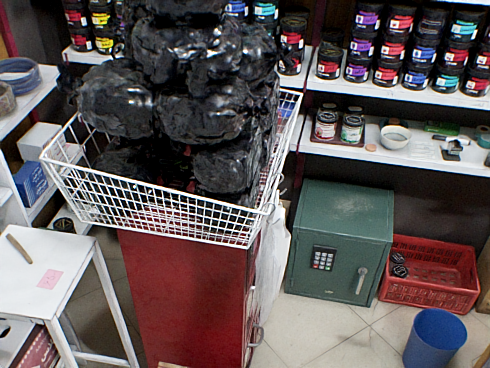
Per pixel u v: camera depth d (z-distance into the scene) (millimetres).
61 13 1928
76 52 1730
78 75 2112
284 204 2292
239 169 951
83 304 2246
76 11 1627
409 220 2290
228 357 1572
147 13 965
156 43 853
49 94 2044
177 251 1254
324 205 2078
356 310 2240
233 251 1209
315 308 2245
